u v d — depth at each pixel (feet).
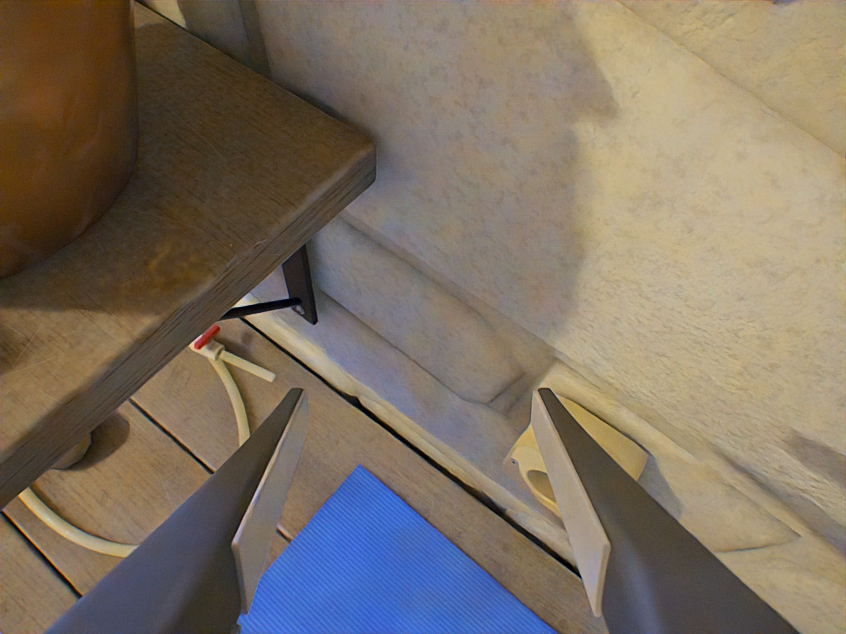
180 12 1.003
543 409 0.445
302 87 0.936
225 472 0.358
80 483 1.773
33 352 0.643
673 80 0.560
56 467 1.727
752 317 0.688
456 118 0.763
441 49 0.699
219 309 0.765
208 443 1.871
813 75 0.504
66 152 0.595
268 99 0.909
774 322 0.673
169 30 0.988
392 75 0.784
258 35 0.962
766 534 1.001
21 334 0.654
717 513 1.044
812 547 0.985
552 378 1.099
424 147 0.846
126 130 0.709
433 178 0.884
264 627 1.588
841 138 0.524
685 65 0.553
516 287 0.946
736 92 0.547
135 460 1.824
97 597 0.259
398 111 0.827
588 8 0.567
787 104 0.533
